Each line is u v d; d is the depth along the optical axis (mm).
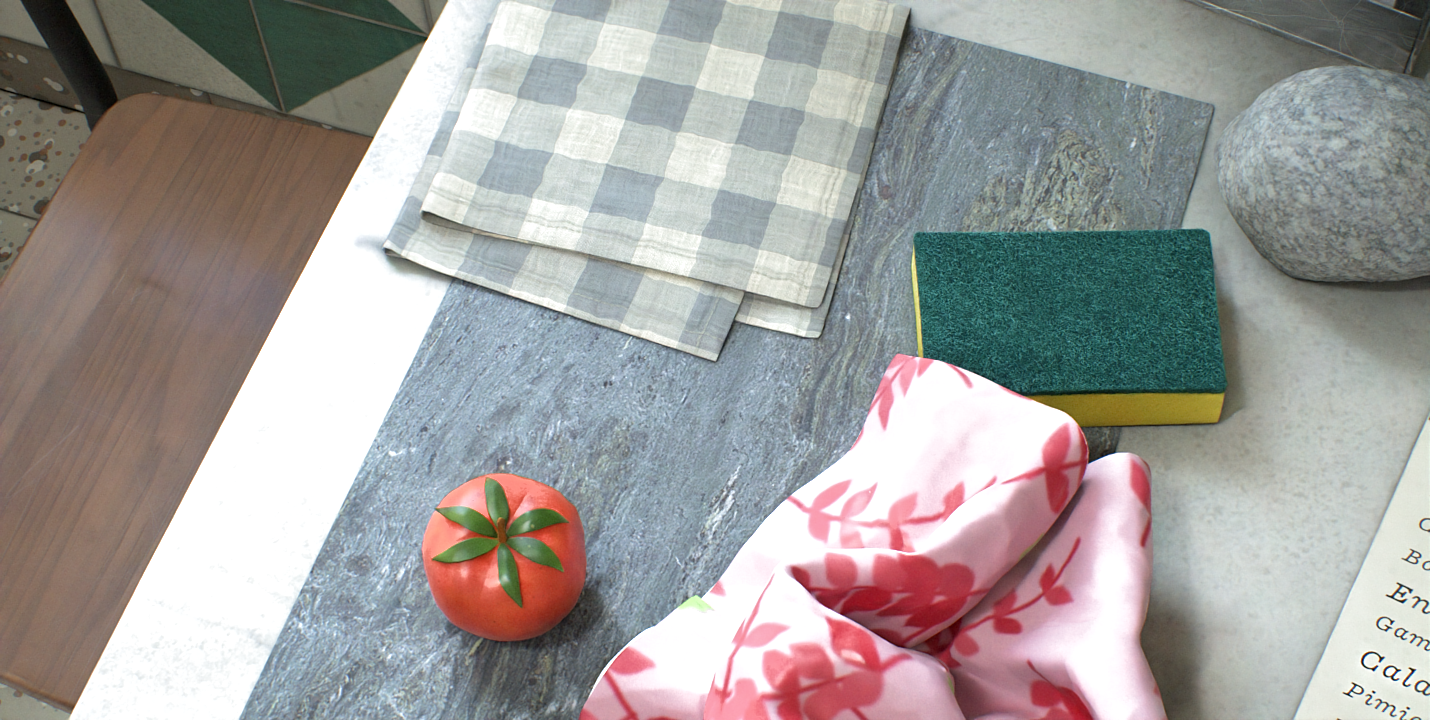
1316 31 899
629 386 826
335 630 775
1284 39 911
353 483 806
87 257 1214
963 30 916
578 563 755
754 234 856
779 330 837
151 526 1125
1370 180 800
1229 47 909
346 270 857
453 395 826
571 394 825
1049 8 922
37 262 1213
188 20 1664
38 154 1816
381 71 1634
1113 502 748
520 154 879
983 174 875
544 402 823
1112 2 923
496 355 835
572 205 865
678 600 780
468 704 760
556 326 841
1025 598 752
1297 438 811
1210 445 810
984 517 727
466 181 869
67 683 1079
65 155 1814
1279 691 758
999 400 774
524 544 744
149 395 1166
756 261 850
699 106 890
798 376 828
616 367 831
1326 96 814
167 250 1216
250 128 1260
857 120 887
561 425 818
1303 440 811
